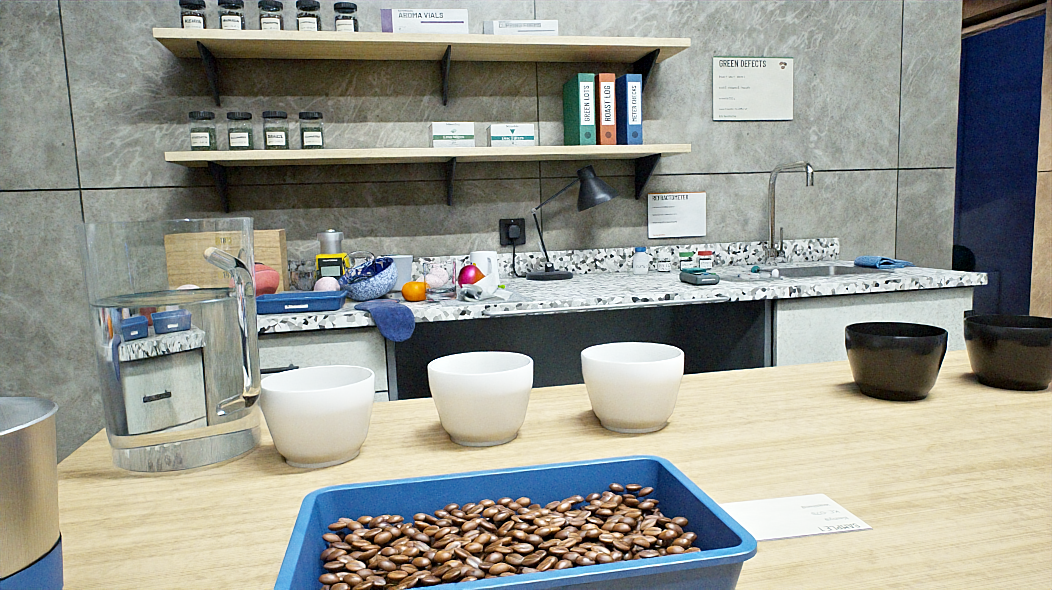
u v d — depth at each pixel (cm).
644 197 237.0
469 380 53.2
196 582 36.0
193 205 206.8
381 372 162.2
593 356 62.0
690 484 37.6
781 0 239.6
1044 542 37.1
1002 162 649.9
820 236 253.2
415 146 218.7
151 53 199.9
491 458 52.7
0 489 26.2
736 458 50.9
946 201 263.1
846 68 247.8
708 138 239.6
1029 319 70.1
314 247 215.6
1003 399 63.3
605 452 53.1
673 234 239.8
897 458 49.8
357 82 212.8
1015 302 645.5
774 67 240.9
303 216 213.9
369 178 216.8
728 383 72.3
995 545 36.9
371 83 213.8
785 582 34.1
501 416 54.5
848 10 245.5
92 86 197.6
